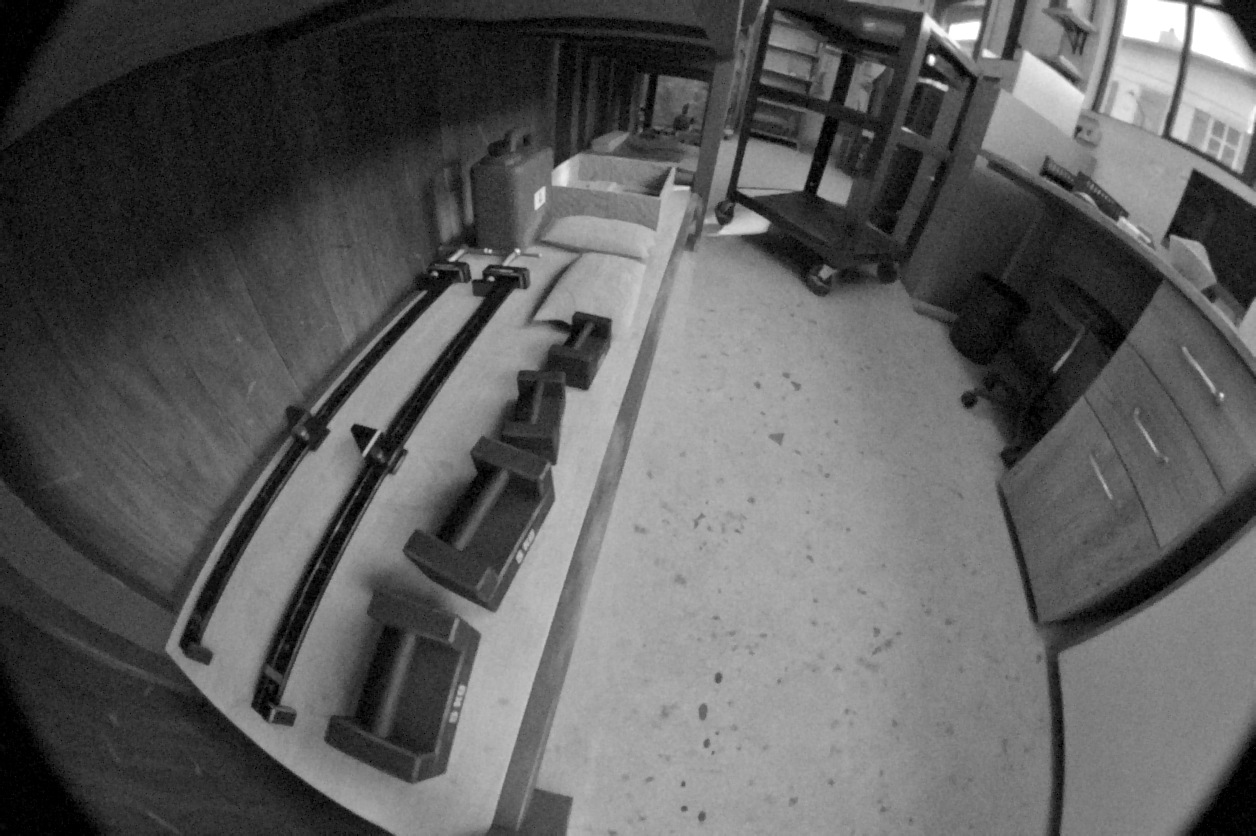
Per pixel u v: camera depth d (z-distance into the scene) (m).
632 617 0.579
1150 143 0.471
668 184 1.053
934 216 1.371
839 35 1.145
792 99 1.135
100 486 0.181
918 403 1.030
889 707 0.474
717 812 0.368
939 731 0.428
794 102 1.134
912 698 0.481
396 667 0.236
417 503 0.421
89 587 0.109
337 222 0.552
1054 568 0.541
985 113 0.942
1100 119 0.698
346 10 0.212
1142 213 0.614
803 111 3.759
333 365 0.639
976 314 1.176
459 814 0.205
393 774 0.174
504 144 0.692
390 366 0.568
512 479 0.392
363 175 0.572
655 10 0.446
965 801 0.316
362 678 0.274
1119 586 0.385
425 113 0.662
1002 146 0.966
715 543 0.685
